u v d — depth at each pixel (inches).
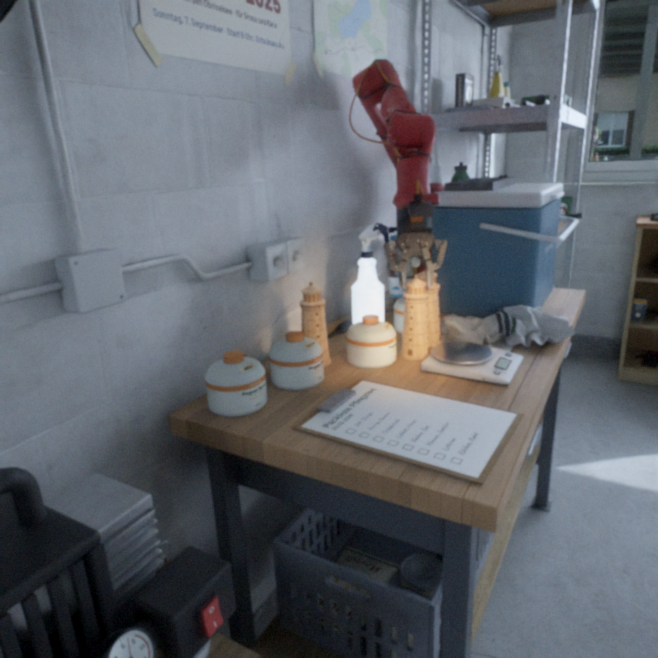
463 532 28.72
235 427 34.37
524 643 52.25
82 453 31.97
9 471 17.28
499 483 27.32
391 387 38.94
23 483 17.54
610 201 112.62
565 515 70.29
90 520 19.43
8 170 26.27
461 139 90.59
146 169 33.59
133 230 33.28
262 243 44.28
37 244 27.96
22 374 28.13
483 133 98.70
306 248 51.27
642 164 110.49
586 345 123.60
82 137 29.51
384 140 56.36
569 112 70.39
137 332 34.51
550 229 55.79
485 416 34.02
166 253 35.88
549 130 63.44
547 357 43.69
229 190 40.63
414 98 70.36
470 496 26.38
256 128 42.68
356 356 43.03
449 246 54.20
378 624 44.55
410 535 32.79
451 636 31.33
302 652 42.77
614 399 102.07
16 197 26.76
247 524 48.22
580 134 92.18
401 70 65.73
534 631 53.51
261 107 42.76
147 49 32.41
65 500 20.68
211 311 40.55
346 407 36.11
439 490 26.97
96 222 30.89
